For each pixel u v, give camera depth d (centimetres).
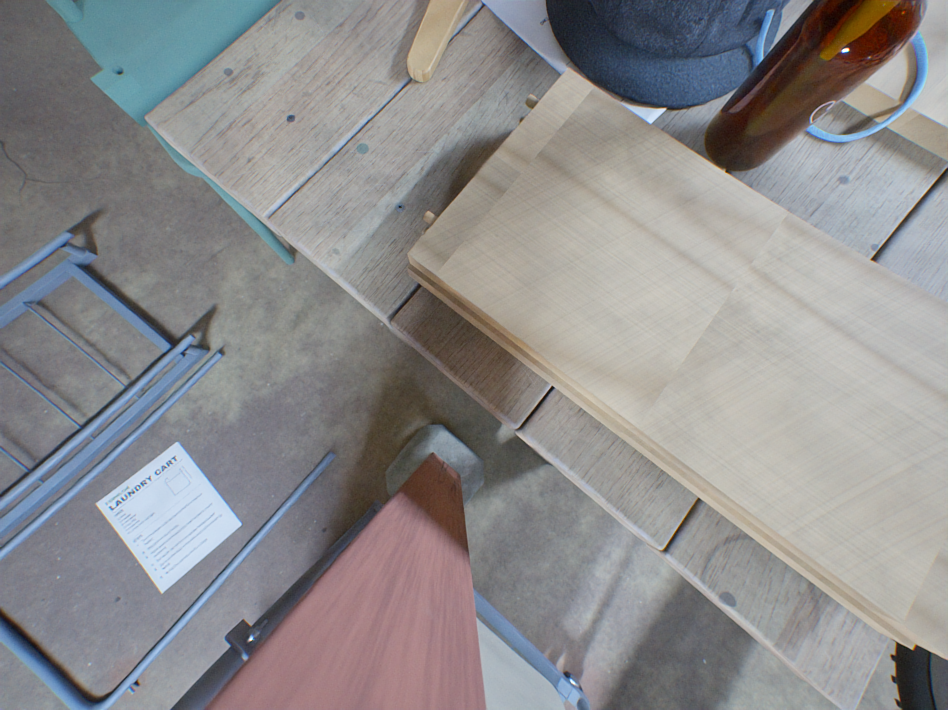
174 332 115.3
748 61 38.7
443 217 30.0
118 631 101.2
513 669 80.8
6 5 132.4
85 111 127.3
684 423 27.6
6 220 119.9
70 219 120.6
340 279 34.6
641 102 38.4
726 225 30.6
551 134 31.7
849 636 30.6
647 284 29.5
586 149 31.5
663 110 38.6
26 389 111.2
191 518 106.1
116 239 120.0
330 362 115.1
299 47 38.7
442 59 39.0
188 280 118.4
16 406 110.3
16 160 123.4
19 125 125.5
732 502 27.4
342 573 17.6
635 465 32.3
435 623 20.1
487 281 29.2
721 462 27.2
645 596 106.1
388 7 39.9
